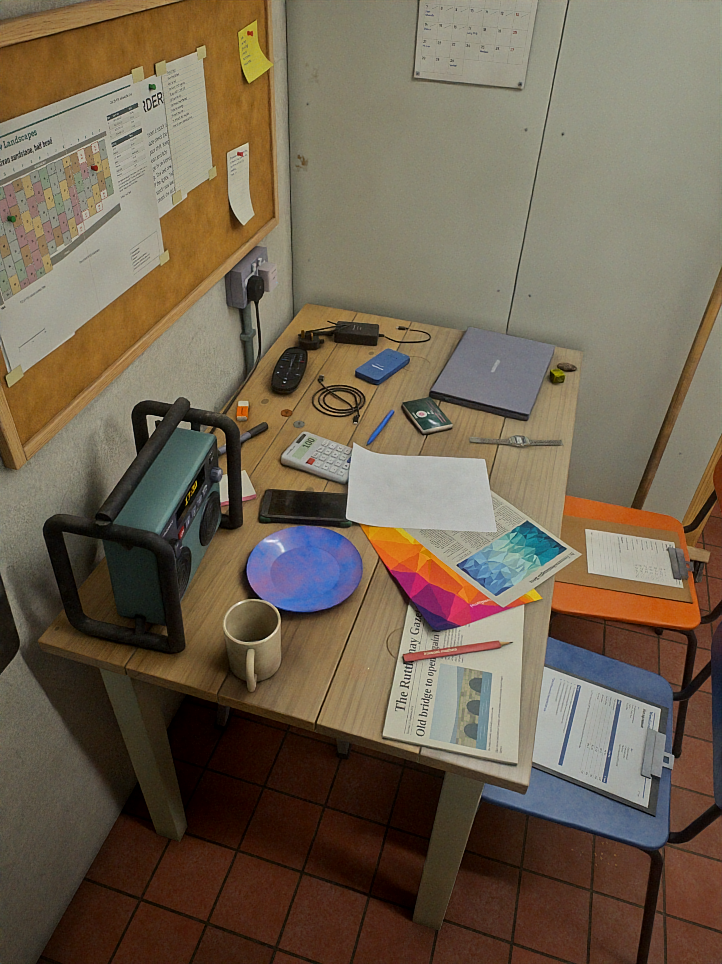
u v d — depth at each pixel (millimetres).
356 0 1533
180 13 1176
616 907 1540
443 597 1190
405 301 1931
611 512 1817
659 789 1267
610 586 1622
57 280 1021
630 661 2026
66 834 1430
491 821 1669
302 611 1141
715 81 1440
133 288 1216
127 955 1439
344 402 1624
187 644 1108
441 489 1405
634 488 2085
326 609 1170
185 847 1600
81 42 969
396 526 1320
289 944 1464
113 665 1080
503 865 1596
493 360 1744
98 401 1215
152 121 1163
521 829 1658
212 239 1453
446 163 1684
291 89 1682
